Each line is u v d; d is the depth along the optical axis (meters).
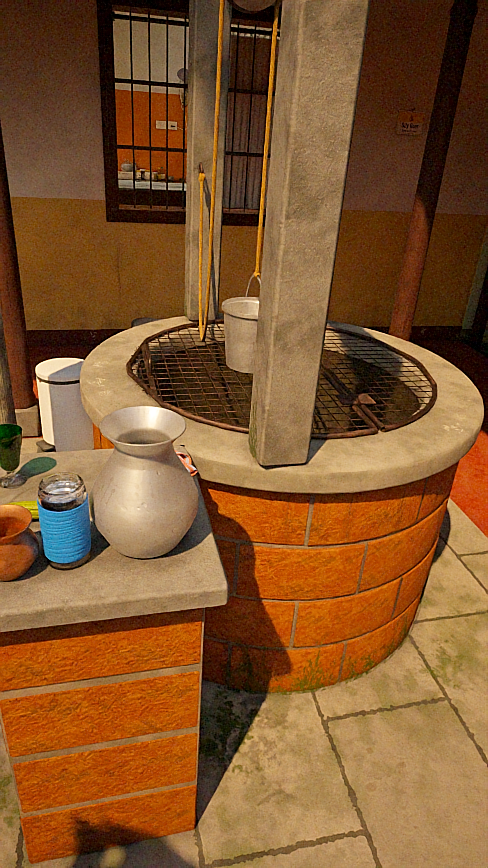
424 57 3.814
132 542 0.950
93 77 3.457
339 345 2.223
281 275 1.096
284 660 1.649
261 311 1.208
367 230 4.285
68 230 3.826
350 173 4.061
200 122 1.909
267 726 1.618
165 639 1.042
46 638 0.978
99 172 3.705
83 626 0.984
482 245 4.536
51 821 1.223
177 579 0.969
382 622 1.715
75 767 1.156
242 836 1.363
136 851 1.321
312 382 1.220
